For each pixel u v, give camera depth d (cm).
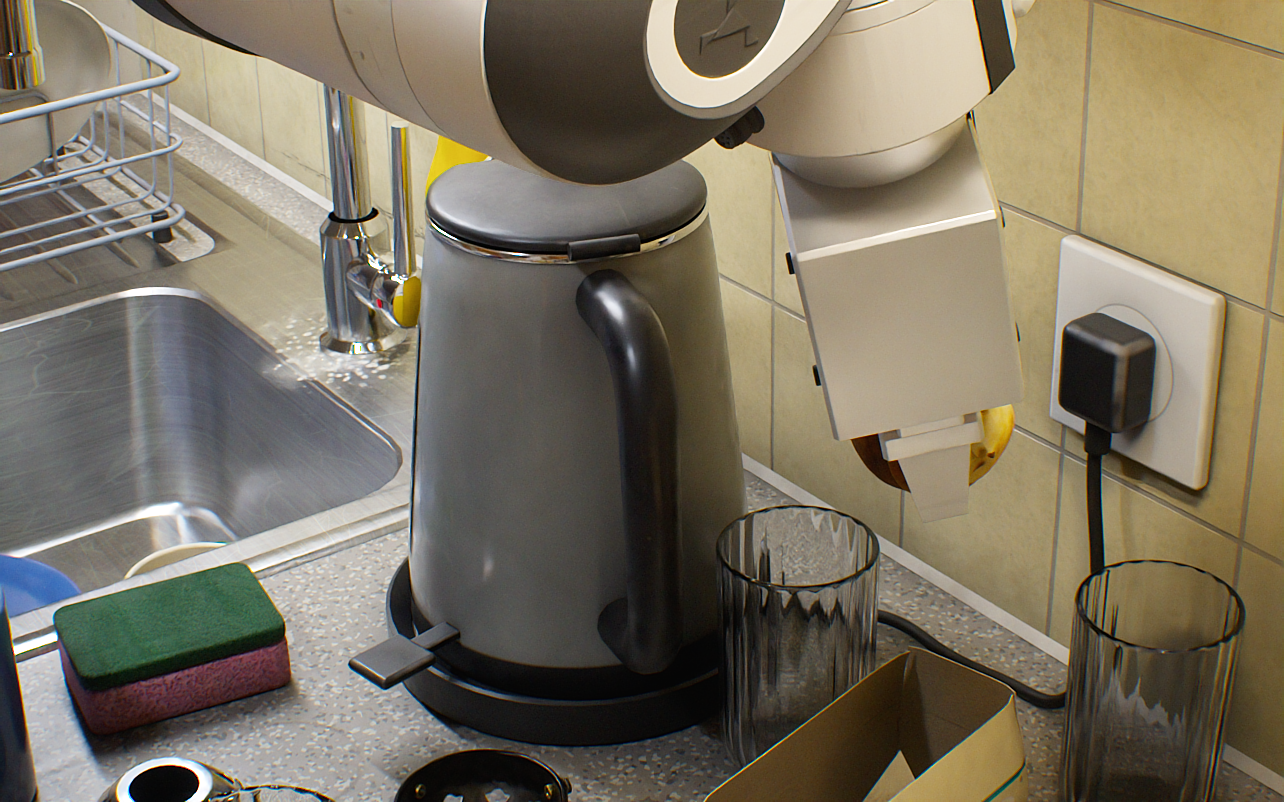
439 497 86.1
